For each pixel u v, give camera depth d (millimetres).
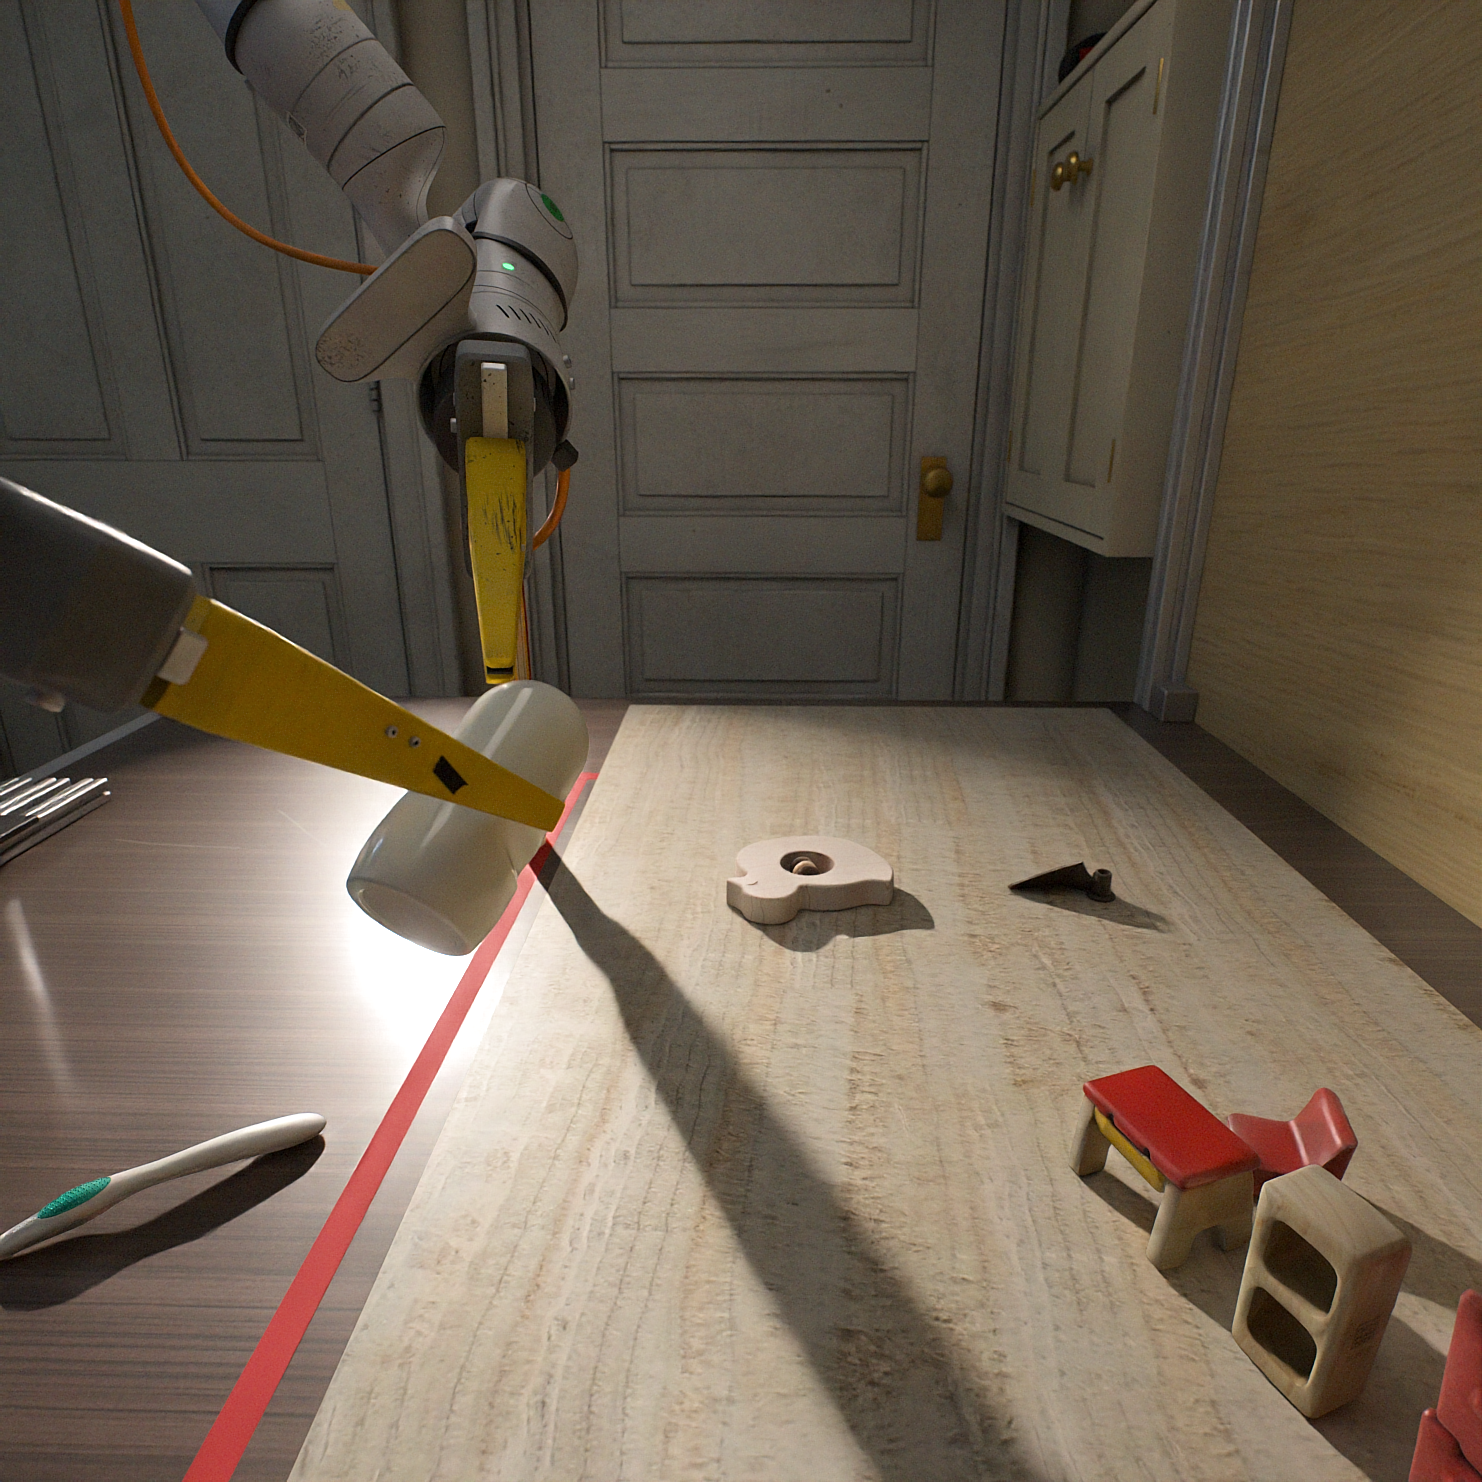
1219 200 922
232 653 191
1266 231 910
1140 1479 306
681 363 1615
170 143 593
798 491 1687
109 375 1648
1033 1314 362
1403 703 712
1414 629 701
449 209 1544
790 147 1509
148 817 803
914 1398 331
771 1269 381
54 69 1490
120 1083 487
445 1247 391
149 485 1698
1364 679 758
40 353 1633
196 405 1657
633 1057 505
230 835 770
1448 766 665
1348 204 783
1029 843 755
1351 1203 318
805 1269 381
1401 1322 359
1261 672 913
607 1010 545
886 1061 502
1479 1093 479
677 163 1526
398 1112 467
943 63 1466
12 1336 354
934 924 636
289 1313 363
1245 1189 380
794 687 1811
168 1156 439
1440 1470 274
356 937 621
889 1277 377
